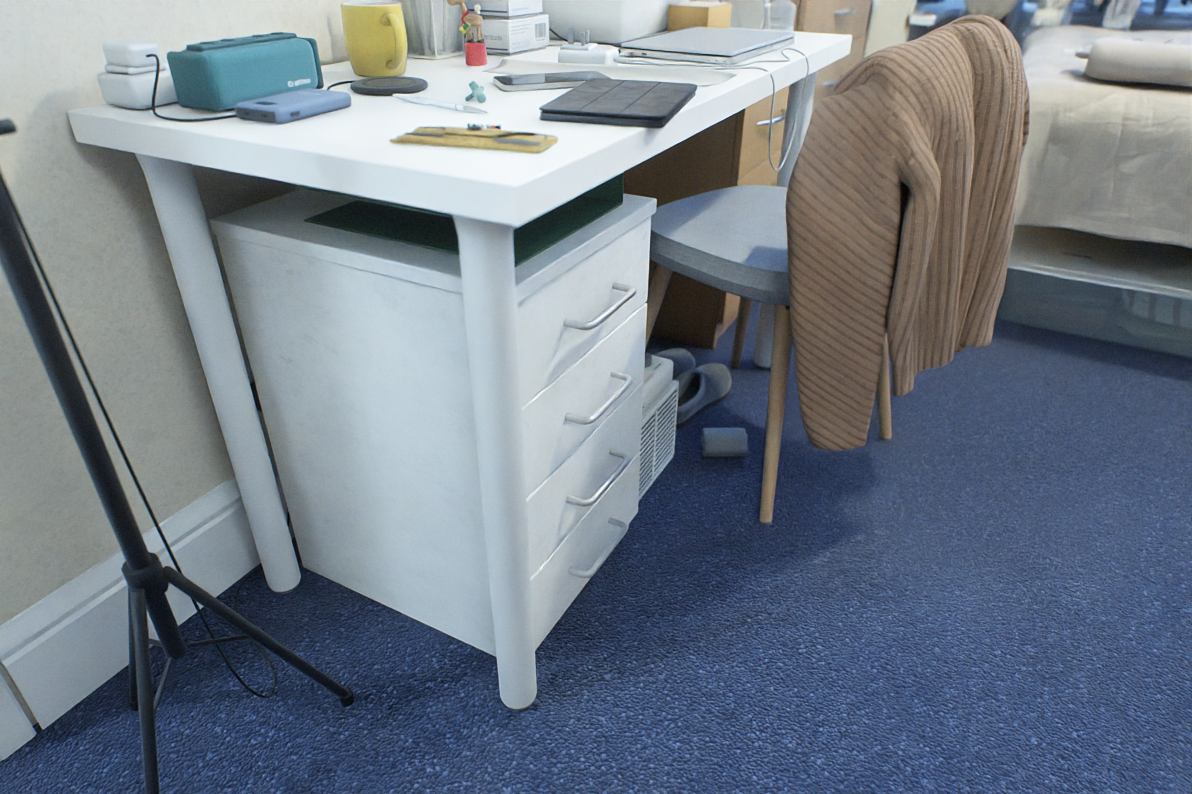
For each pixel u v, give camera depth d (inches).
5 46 32.02
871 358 45.75
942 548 52.78
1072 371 74.12
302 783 38.06
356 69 41.59
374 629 46.43
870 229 41.28
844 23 88.19
